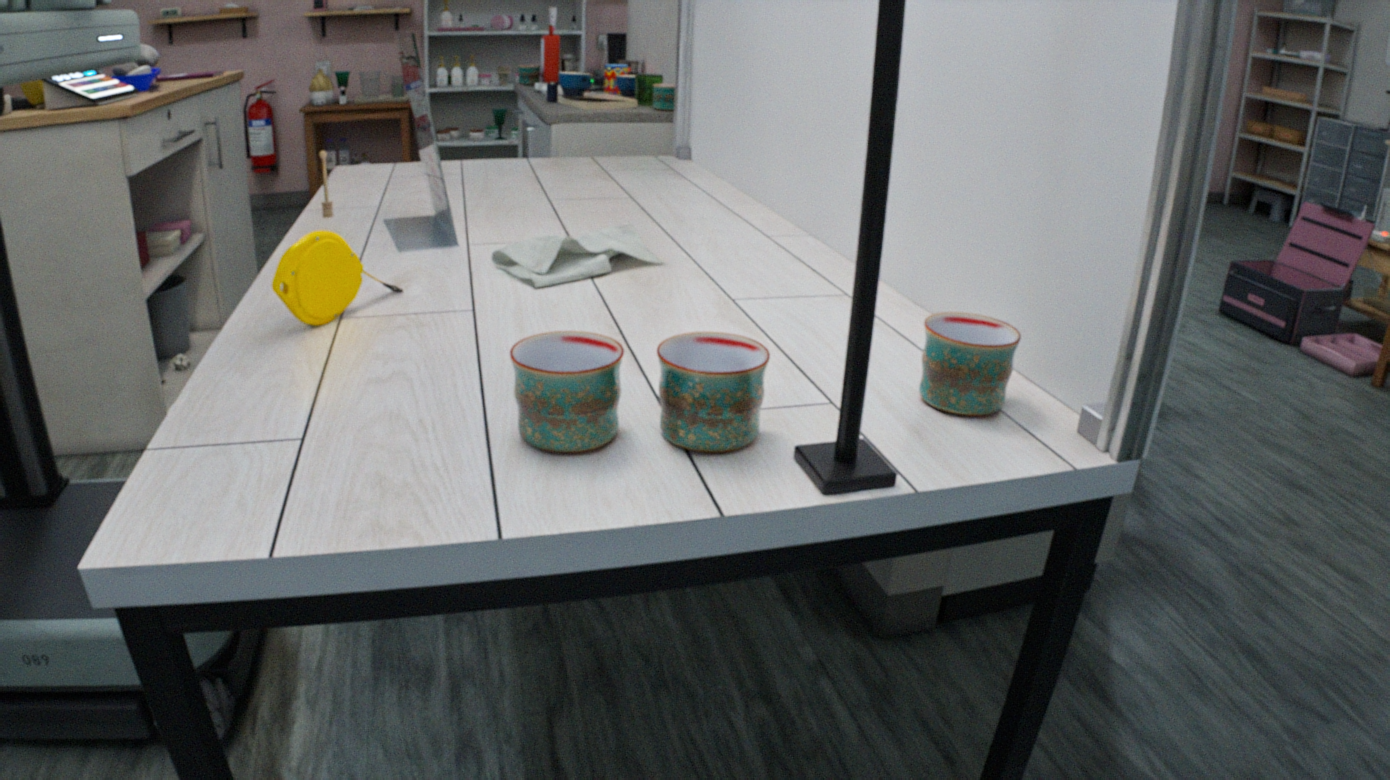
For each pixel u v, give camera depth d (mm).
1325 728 1315
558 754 1292
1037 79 786
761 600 1689
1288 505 2068
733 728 1366
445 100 4800
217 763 588
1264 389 2834
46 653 1065
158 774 1149
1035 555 1637
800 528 617
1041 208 803
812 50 1291
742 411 662
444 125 4855
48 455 1369
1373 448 2405
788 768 1288
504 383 783
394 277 1071
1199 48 554
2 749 1125
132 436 2063
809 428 725
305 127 4263
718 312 990
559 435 653
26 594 1119
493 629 1564
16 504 1326
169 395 2198
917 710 1411
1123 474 693
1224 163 6570
